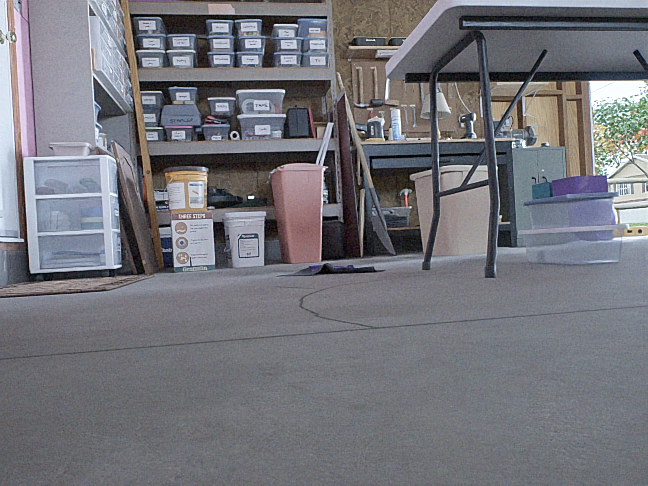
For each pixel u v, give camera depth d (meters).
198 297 1.319
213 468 0.286
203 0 4.012
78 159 2.616
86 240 2.778
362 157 3.858
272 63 4.240
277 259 4.481
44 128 2.844
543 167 4.393
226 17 4.200
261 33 4.263
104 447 0.327
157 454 0.310
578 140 5.021
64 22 2.863
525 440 0.301
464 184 1.665
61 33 2.860
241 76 3.974
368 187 3.952
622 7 1.424
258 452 0.305
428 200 3.342
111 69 3.196
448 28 1.499
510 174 4.127
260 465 0.287
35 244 2.572
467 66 1.847
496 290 1.097
